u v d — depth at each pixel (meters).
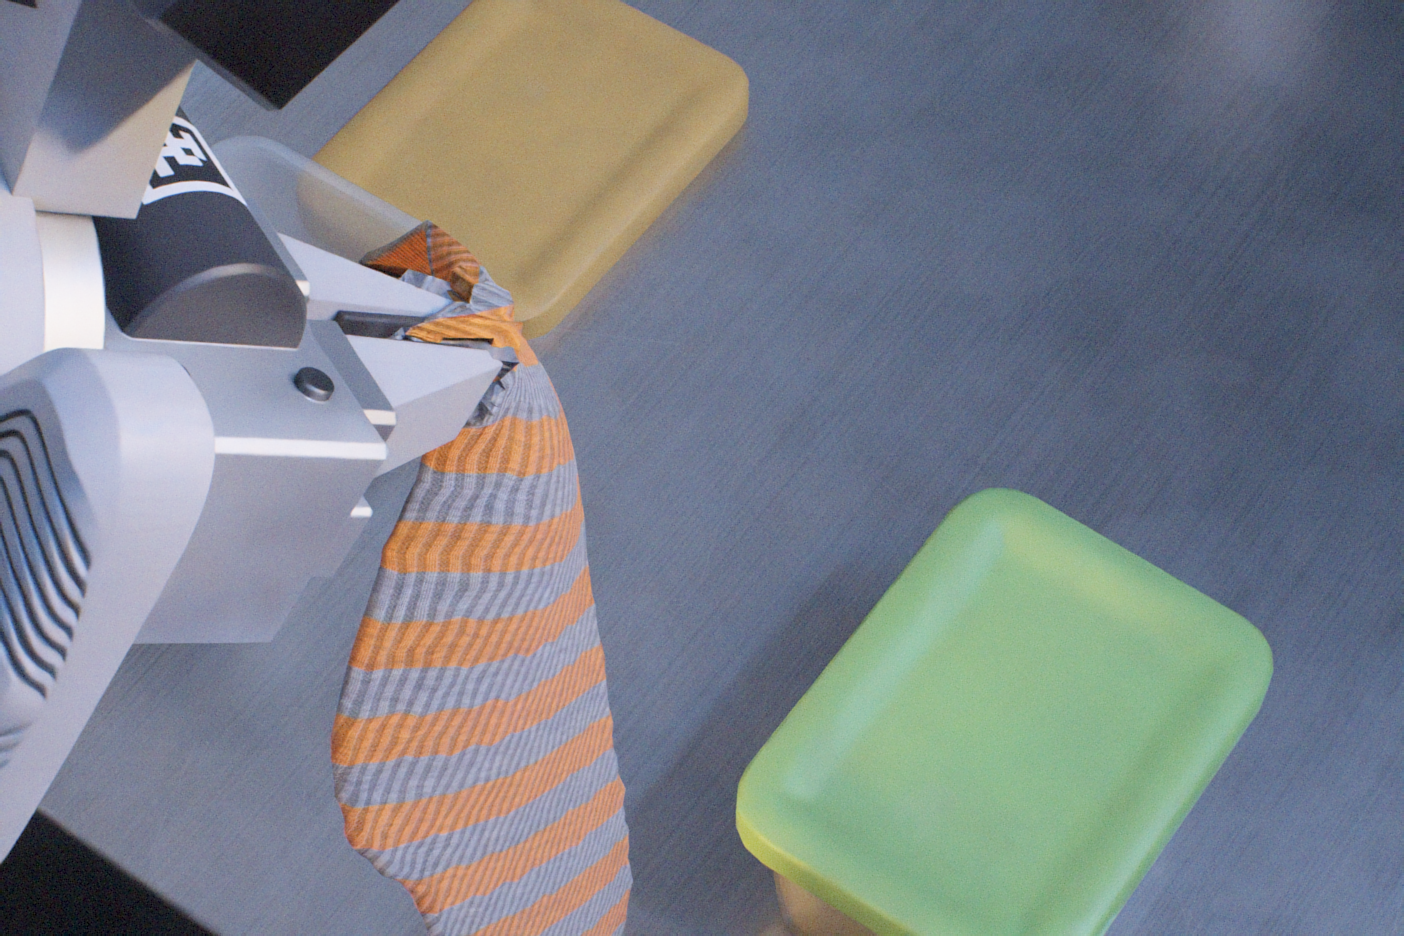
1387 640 1.141
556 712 0.631
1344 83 1.293
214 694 1.123
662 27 1.282
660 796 1.103
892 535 1.164
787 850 0.997
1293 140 1.274
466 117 1.259
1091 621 1.049
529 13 1.291
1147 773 1.014
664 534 1.163
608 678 1.129
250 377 0.450
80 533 0.384
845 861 0.995
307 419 0.450
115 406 0.381
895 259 1.235
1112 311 1.223
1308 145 1.273
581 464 1.180
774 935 1.073
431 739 0.581
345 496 0.458
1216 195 1.257
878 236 1.242
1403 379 1.207
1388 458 1.186
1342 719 1.122
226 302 0.446
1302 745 1.116
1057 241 1.242
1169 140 1.272
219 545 0.450
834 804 1.010
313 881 1.082
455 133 1.254
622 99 1.265
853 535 1.164
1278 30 1.309
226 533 0.449
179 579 0.451
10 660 0.396
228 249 0.445
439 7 1.308
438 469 0.532
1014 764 1.019
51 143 0.418
